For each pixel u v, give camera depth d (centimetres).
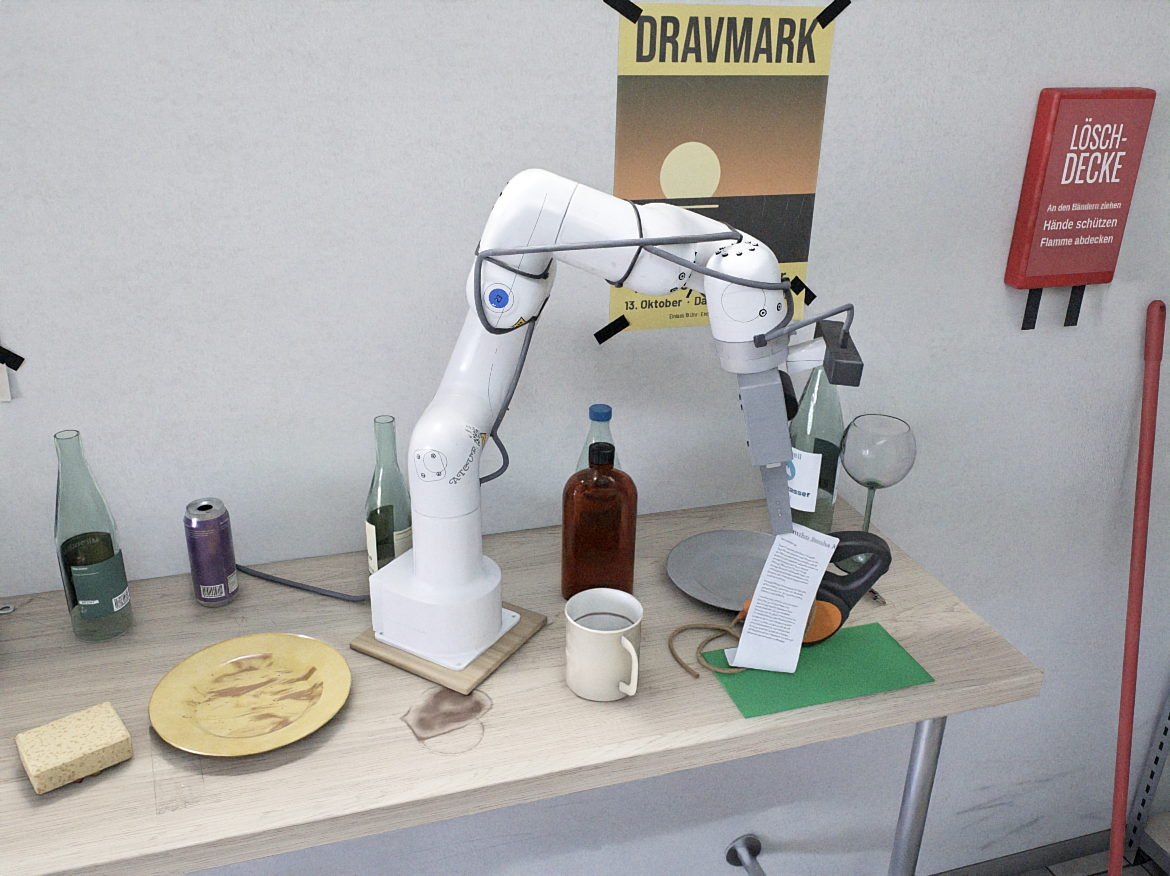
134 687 115.6
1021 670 122.9
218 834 96.4
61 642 122.9
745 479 160.1
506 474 147.0
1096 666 204.0
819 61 136.6
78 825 96.9
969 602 186.0
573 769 105.9
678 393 150.3
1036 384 170.4
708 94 133.8
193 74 115.1
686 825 186.4
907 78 141.6
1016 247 156.1
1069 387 172.9
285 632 125.9
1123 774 187.0
